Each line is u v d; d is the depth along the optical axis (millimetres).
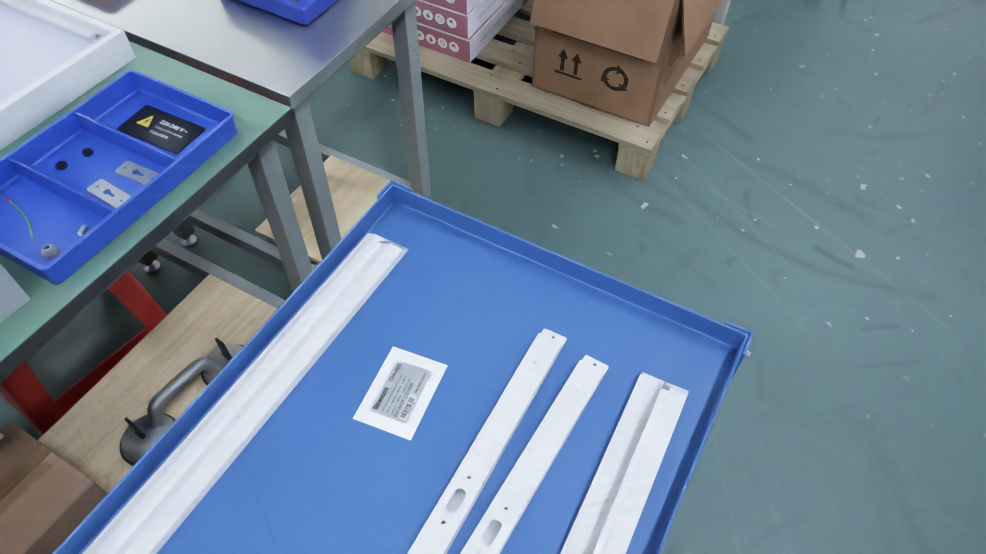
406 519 728
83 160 1126
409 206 989
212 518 729
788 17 2726
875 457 1660
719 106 2416
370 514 731
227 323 1661
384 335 862
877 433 1696
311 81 1265
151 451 744
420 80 1663
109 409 1528
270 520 727
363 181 1941
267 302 1716
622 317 878
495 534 716
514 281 911
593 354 846
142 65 1278
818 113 2392
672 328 868
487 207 2137
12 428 1307
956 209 2128
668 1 1833
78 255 988
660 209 2131
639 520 727
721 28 2463
